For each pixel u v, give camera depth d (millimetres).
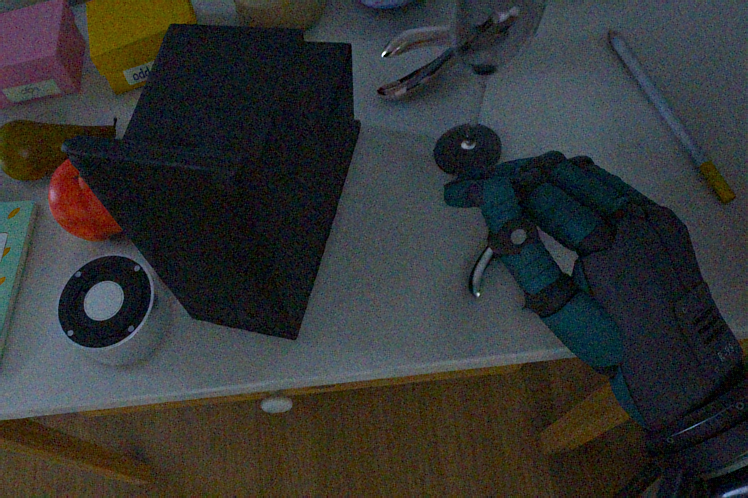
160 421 1310
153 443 1298
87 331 489
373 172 514
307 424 1219
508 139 489
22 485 1352
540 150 479
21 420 821
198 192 295
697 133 449
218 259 369
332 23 578
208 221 322
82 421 1362
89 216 511
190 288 438
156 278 539
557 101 488
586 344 256
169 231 351
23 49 605
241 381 485
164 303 507
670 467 262
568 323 256
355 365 464
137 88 621
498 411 1127
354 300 481
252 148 295
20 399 538
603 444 1062
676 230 251
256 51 313
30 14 619
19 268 578
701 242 424
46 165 585
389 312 470
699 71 464
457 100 514
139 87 620
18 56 604
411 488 1126
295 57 308
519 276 259
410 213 492
